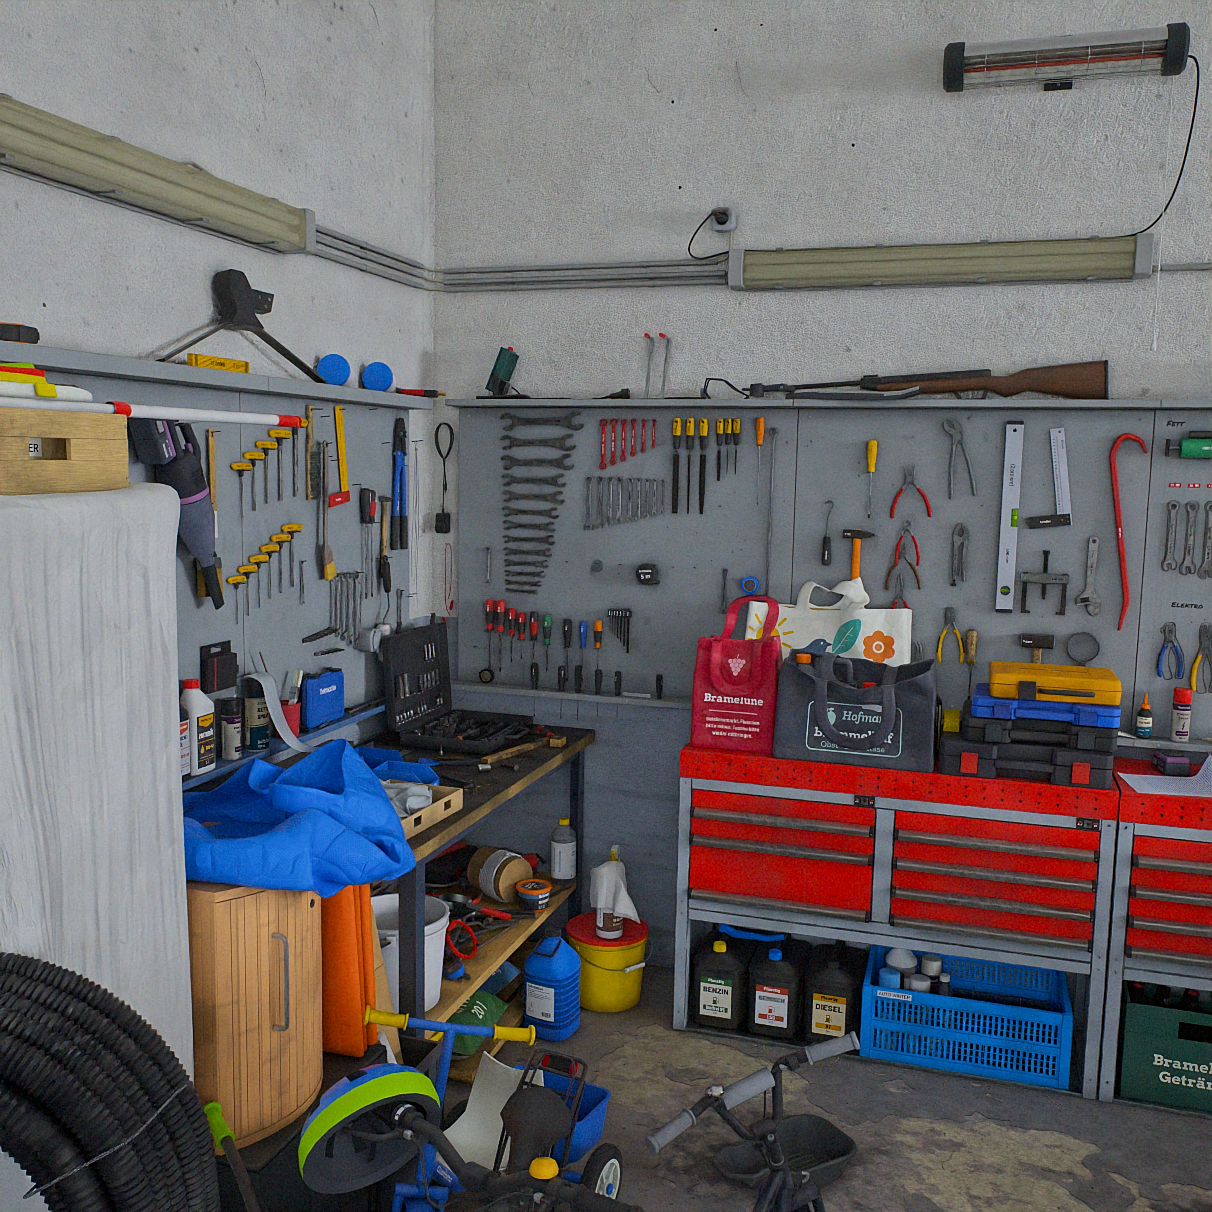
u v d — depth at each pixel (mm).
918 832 3486
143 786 2015
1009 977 3887
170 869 2109
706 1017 3802
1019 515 3709
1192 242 3507
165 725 2075
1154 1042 3381
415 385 4236
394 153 3997
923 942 3528
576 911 4243
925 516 3797
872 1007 3608
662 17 3918
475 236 4202
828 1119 3301
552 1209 2366
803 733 3603
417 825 3064
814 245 3844
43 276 2549
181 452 2830
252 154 3241
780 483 3930
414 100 4112
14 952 1697
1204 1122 3318
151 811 2047
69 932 1874
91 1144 1452
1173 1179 3047
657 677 4074
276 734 3415
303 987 2383
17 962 1624
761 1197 2267
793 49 3800
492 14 4097
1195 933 3265
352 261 3726
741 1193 2956
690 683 4102
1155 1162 3120
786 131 3832
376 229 3905
